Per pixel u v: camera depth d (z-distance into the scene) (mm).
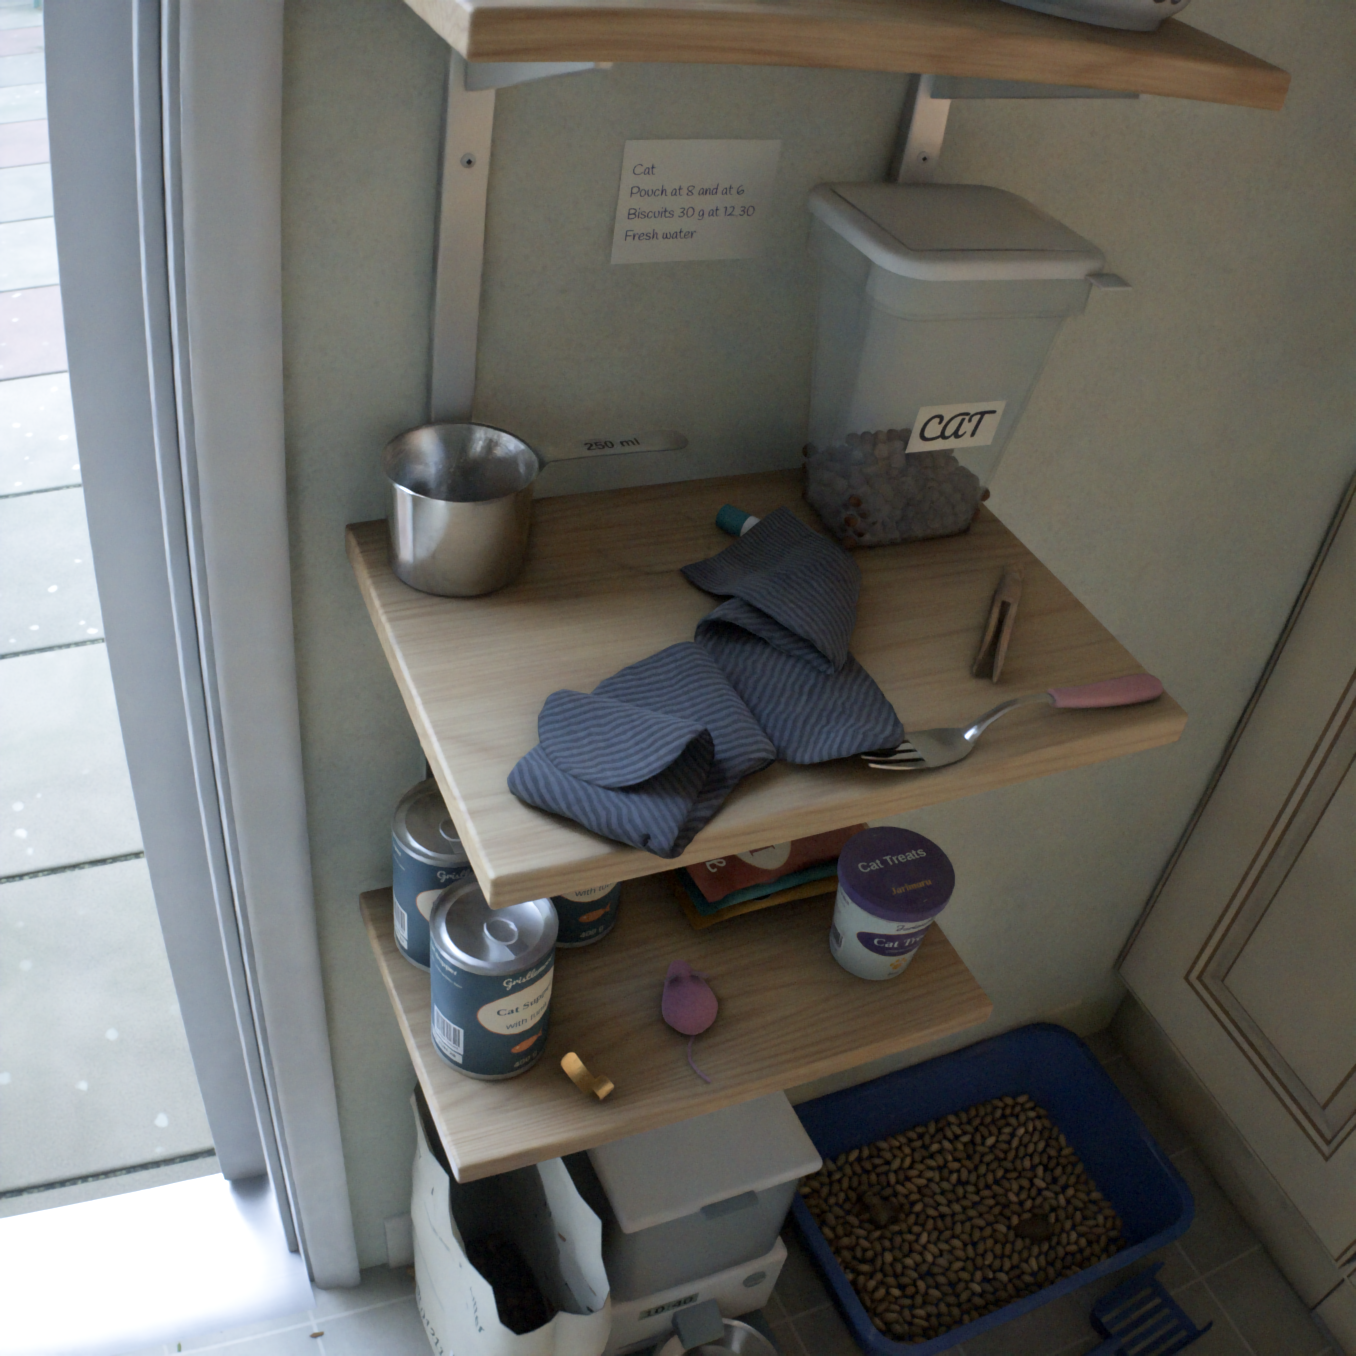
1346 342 1008
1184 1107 1538
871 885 872
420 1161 1084
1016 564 763
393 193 631
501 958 757
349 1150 1136
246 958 929
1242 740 1299
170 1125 1374
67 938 1539
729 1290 1235
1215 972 1394
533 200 665
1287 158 856
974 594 756
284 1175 1162
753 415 814
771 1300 1328
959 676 695
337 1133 1083
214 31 532
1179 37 561
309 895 890
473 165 626
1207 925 1382
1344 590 1150
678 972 874
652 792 584
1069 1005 1564
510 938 767
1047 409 915
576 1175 1172
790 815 603
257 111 560
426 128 616
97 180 675
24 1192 1277
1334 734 1191
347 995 999
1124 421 956
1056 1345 1317
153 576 850
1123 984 1601
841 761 633
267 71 550
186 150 564
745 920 944
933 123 717
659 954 910
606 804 569
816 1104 1413
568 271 700
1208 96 542
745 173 703
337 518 737
